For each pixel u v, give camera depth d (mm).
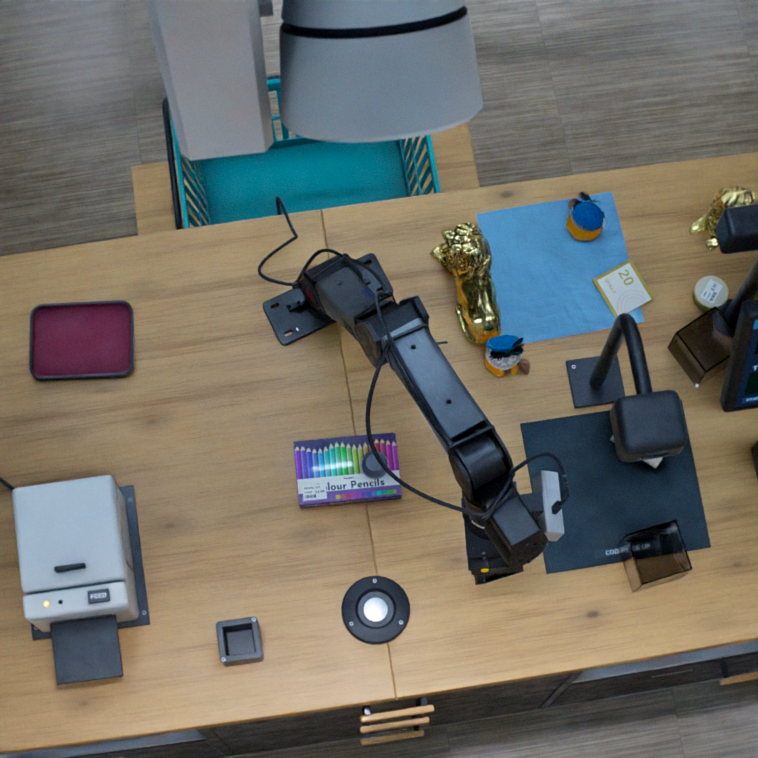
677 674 3037
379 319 2214
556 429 2576
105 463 2559
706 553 2527
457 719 3183
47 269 2645
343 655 2482
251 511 2541
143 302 2631
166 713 2456
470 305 2592
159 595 2504
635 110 3736
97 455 2563
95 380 2595
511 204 2680
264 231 2664
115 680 2469
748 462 2567
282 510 2542
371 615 2484
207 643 2485
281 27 857
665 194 2687
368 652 2484
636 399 2230
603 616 2500
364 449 2540
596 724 3363
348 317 2338
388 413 2584
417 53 822
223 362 2605
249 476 2556
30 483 2550
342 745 3349
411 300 2210
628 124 3726
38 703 2458
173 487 2550
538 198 2683
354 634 2475
